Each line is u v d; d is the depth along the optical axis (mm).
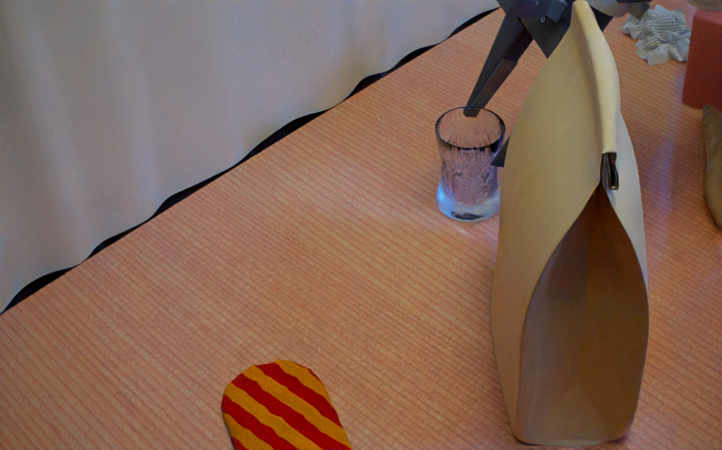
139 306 1073
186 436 948
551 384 880
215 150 1205
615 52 1370
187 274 1104
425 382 981
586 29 839
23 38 948
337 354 1012
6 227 1050
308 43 1237
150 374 1005
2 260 1060
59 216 1077
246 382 981
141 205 1156
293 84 1263
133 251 1135
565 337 849
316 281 1087
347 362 1004
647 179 1176
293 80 1260
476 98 1120
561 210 784
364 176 1206
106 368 1013
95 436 951
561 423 907
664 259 1081
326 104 1301
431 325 1033
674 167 1190
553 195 809
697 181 1169
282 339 1030
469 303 1052
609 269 810
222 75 1157
